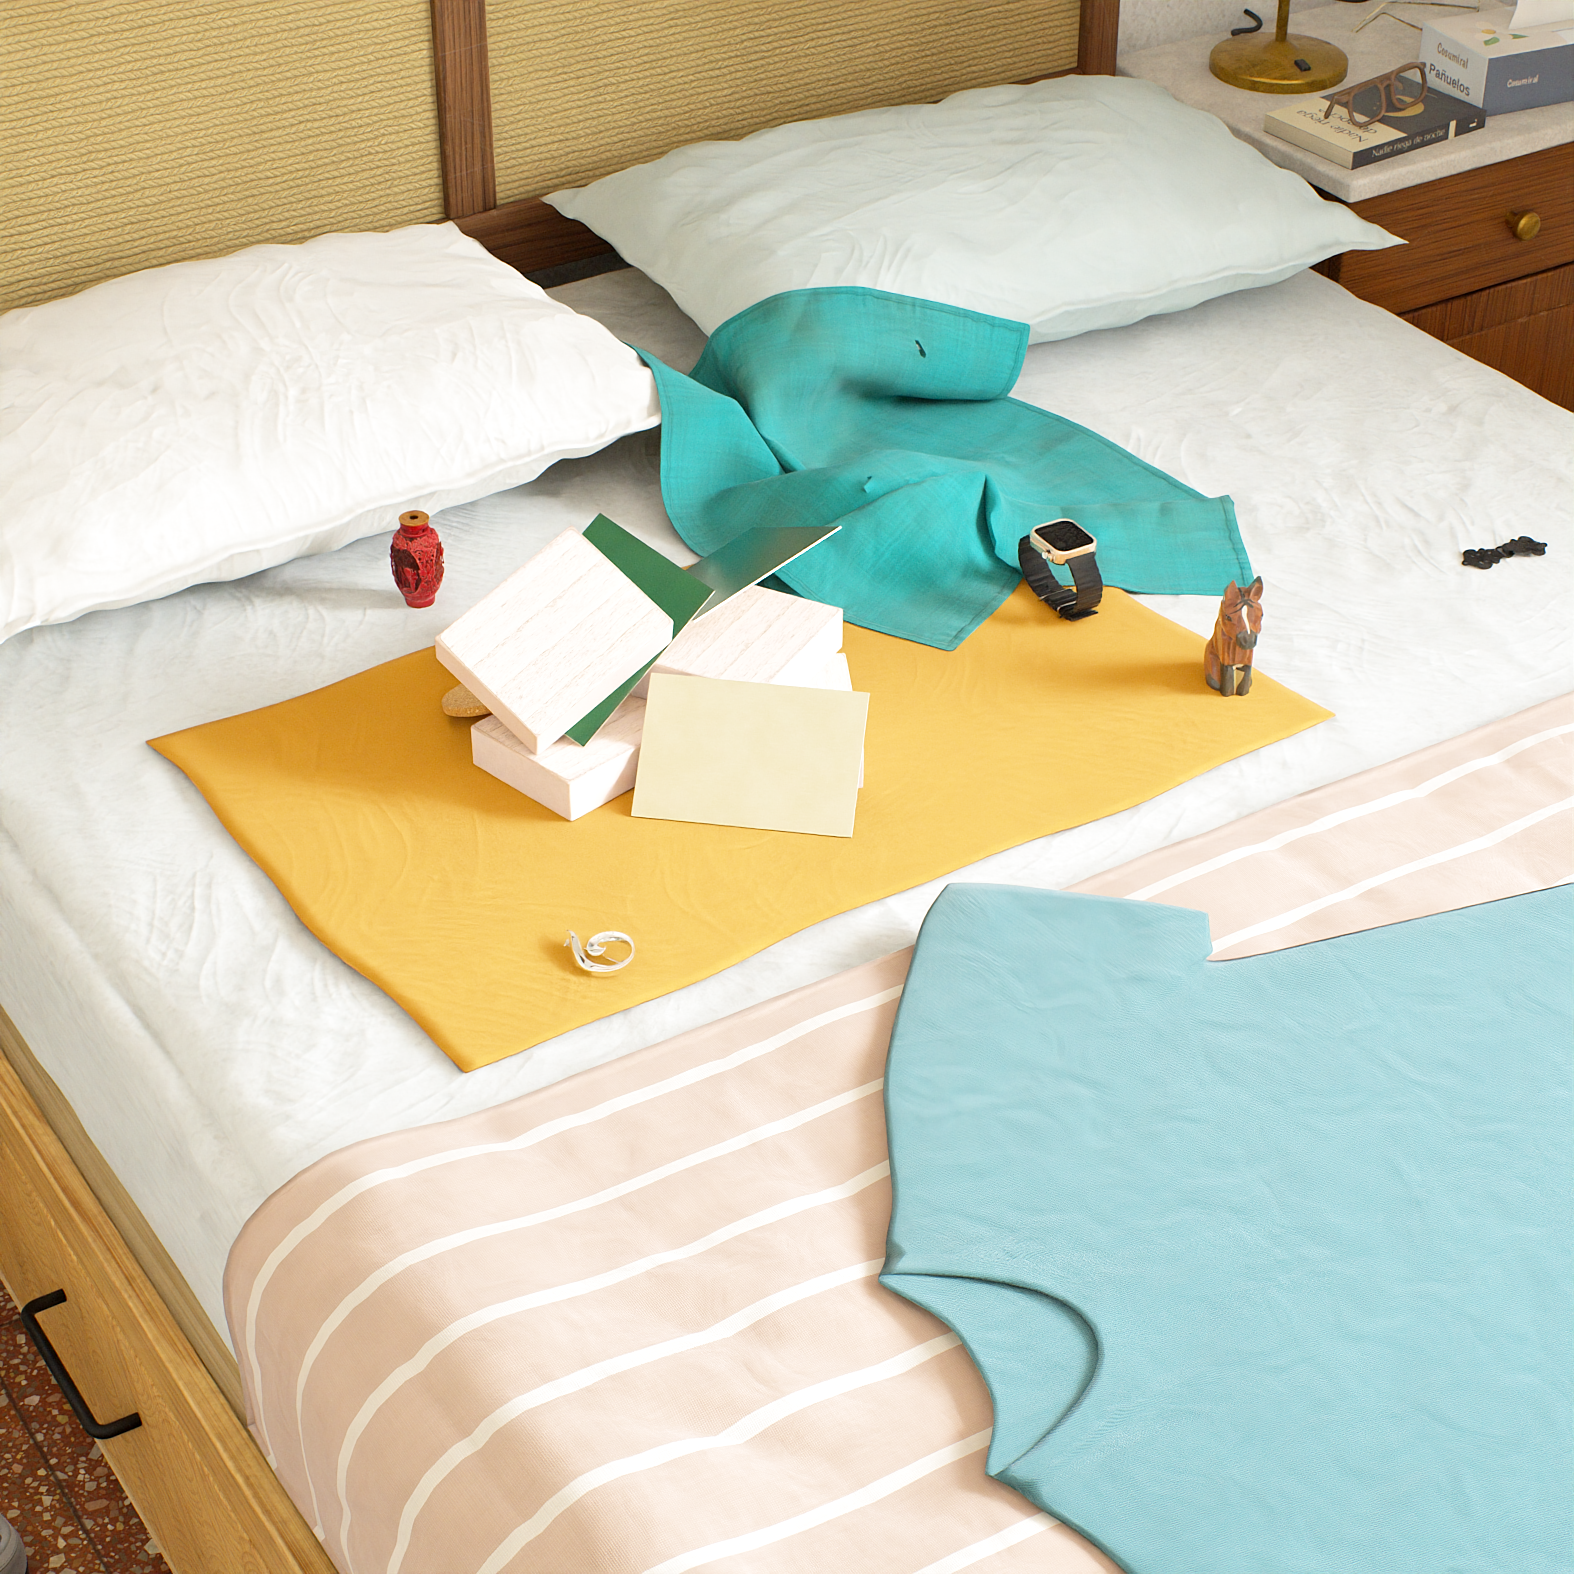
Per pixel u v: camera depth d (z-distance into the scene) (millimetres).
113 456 2195
